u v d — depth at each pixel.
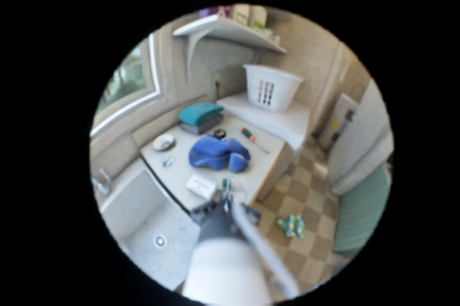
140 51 0.234
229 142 0.434
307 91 0.902
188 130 0.545
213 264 0.061
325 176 1.597
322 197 1.329
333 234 0.946
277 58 0.841
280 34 0.641
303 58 0.710
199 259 0.068
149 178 0.474
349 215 0.913
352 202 0.986
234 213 0.165
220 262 0.063
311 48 0.599
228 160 0.444
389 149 0.542
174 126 0.592
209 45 0.464
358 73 1.048
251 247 0.091
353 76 1.168
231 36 0.420
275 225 1.072
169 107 0.521
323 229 1.011
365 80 1.020
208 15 0.196
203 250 0.078
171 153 0.454
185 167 0.415
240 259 0.069
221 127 0.616
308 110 0.863
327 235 0.949
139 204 0.445
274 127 0.612
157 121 0.480
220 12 0.205
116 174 0.362
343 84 1.416
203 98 0.680
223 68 0.679
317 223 1.073
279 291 0.543
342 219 1.002
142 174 0.429
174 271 0.339
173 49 0.329
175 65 0.400
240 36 0.411
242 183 0.399
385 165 0.625
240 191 0.373
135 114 0.357
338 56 0.494
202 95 0.680
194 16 0.250
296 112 0.767
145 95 0.396
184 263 0.391
